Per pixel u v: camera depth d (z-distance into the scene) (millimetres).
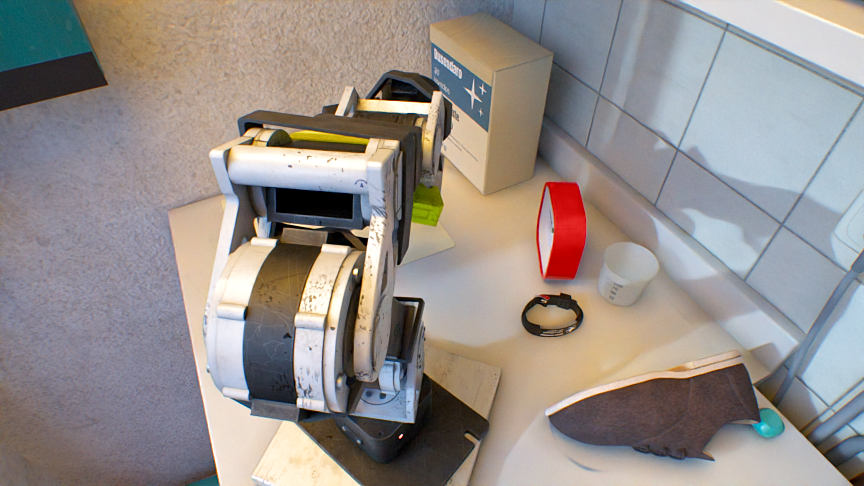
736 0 245
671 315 627
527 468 502
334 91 785
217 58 676
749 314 571
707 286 615
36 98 544
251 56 694
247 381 213
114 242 788
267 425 539
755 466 496
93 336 890
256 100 739
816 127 459
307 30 704
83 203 724
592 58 699
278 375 208
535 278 674
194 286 676
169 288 896
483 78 666
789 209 509
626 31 628
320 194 296
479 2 792
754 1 237
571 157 782
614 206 727
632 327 616
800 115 468
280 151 221
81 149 674
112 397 1012
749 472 492
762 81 491
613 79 676
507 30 723
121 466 1177
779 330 541
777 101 484
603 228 737
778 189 513
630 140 685
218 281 215
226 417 546
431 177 388
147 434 1141
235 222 235
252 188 242
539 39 792
